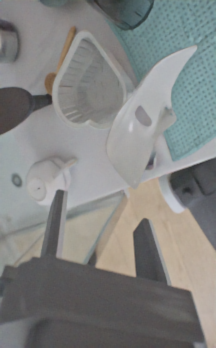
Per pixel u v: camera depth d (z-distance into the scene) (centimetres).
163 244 140.9
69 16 38.3
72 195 49.6
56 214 14.5
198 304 144.8
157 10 33.4
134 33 35.4
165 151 39.3
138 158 35.7
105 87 39.4
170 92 34.0
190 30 32.6
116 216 114.5
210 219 108.1
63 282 10.2
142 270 16.4
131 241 149.1
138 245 18.0
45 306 9.3
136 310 10.9
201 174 101.2
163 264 15.4
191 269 139.1
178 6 32.3
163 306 11.7
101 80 39.4
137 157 35.7
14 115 36.9
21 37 42.7
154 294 11.9
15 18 42.0
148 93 31.8
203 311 145.0
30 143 49.6
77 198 49.4
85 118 36.6
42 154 49.3
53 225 13.7
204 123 35.6
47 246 12.6
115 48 37.2
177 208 110.6
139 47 35.7
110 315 10.2
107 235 101.7
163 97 33.8
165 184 110.9
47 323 9.2
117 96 39.5
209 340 150.2
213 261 132.2
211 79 33.5
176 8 32.5
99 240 94.9
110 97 39.6
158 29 34.1
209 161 98.3
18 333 10.1
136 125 33.4
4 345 10.9
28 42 42.5
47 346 8.6
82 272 11.0
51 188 41.7
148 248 16.5
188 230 132.0
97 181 46.2
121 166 34.4
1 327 9.6
